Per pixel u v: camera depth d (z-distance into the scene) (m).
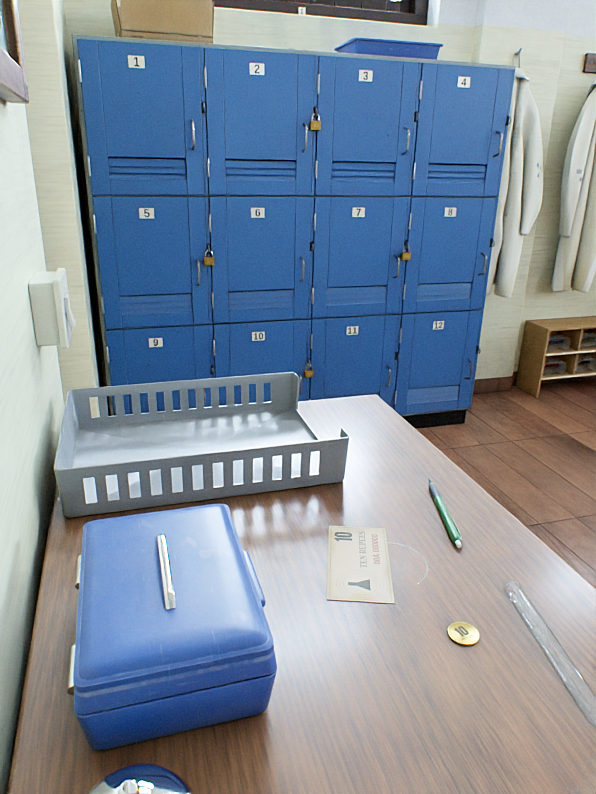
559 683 0.473
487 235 2.479
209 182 2.100
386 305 2.463
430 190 2.340
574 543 1.949
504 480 2.333
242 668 0.413
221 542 0.519
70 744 0.416
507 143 2.661
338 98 2.121
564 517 2.094
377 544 0.642
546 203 2.988
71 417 0.851
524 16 2.567
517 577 0.595
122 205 2.047
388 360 2.557
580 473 2.397
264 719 0.438
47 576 0.583
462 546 0.642
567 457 2.527
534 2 2.558
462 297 2.555
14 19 0.653
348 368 2.517
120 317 2.178
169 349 2.272
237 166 2.110
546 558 0.625
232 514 0.692
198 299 2.235
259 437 0.877
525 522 2.060
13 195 0.695
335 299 2.392
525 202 2.763
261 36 2.366
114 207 2.042
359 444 0.870
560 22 2.621
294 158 2.152
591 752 0.417
